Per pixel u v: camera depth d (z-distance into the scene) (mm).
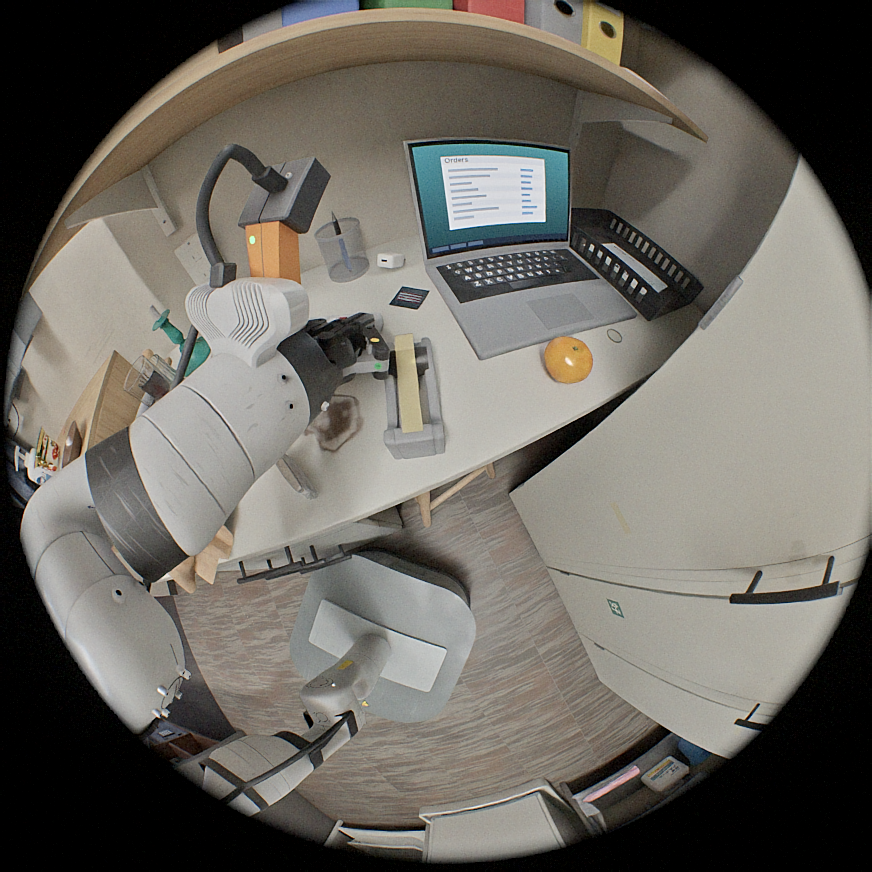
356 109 211
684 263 416
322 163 281
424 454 281
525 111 275
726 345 129
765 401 104
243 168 212
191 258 264
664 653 252
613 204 510
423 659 489
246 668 600
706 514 186
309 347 147
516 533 907
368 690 313
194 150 122
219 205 241
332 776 335
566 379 303
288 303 93
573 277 409
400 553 882
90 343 191
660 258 477
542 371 339
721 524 165
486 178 325
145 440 59
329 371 162
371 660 391
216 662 574
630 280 379
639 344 366
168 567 59
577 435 1065
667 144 233
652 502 272
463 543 897
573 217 501
